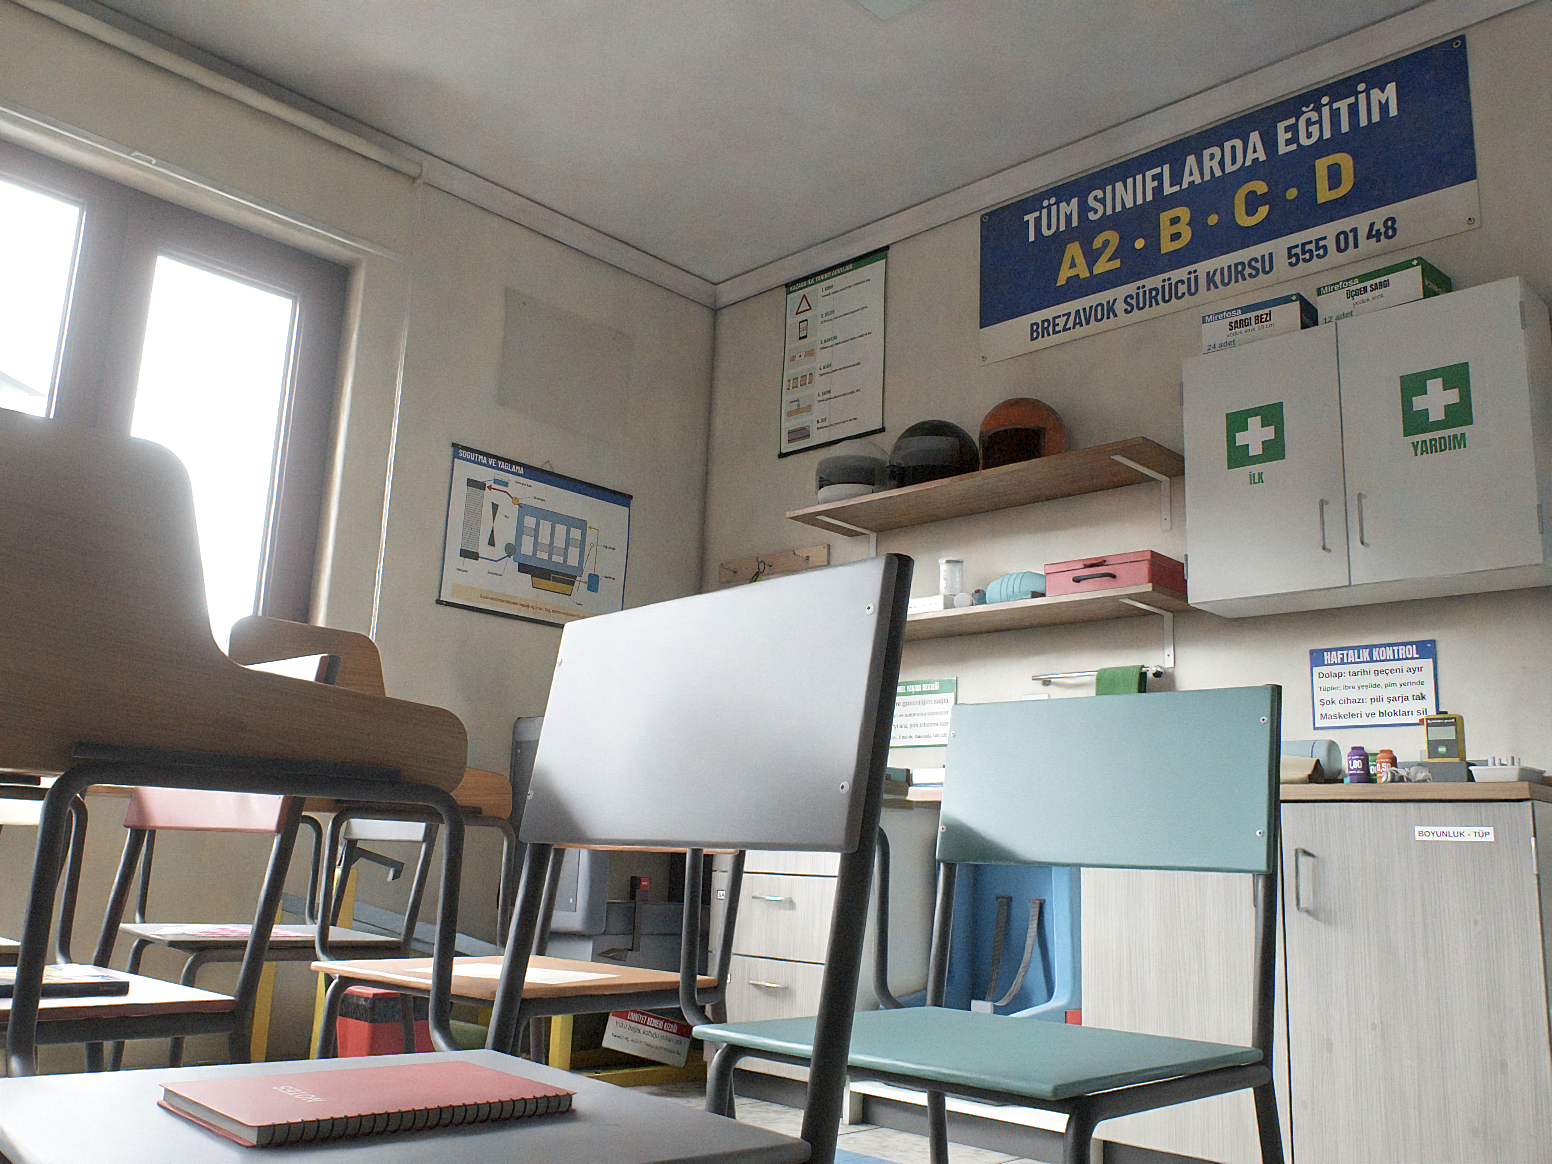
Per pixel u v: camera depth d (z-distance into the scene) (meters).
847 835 0.818
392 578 3.797
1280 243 3.334
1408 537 2.781
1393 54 3.214
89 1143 0.690
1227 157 3.483
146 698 1.035
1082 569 3.316
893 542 4.075
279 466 3.674
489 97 3.678
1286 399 3.028
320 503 3.761
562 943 3.593
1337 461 2.919
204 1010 1.322
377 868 3.657
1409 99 3.165
